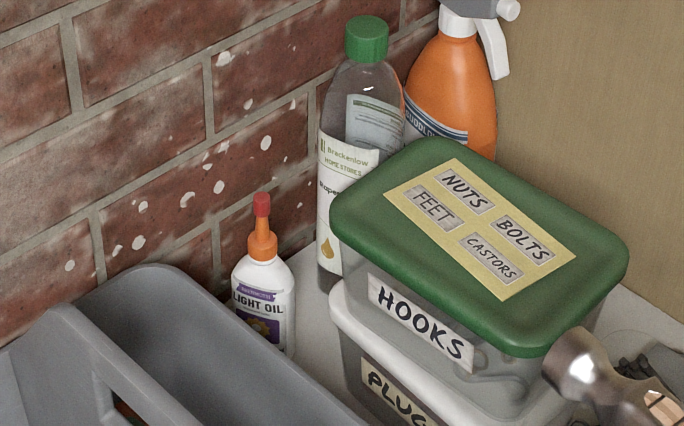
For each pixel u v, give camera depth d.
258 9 0.810
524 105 0.975
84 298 0.774
